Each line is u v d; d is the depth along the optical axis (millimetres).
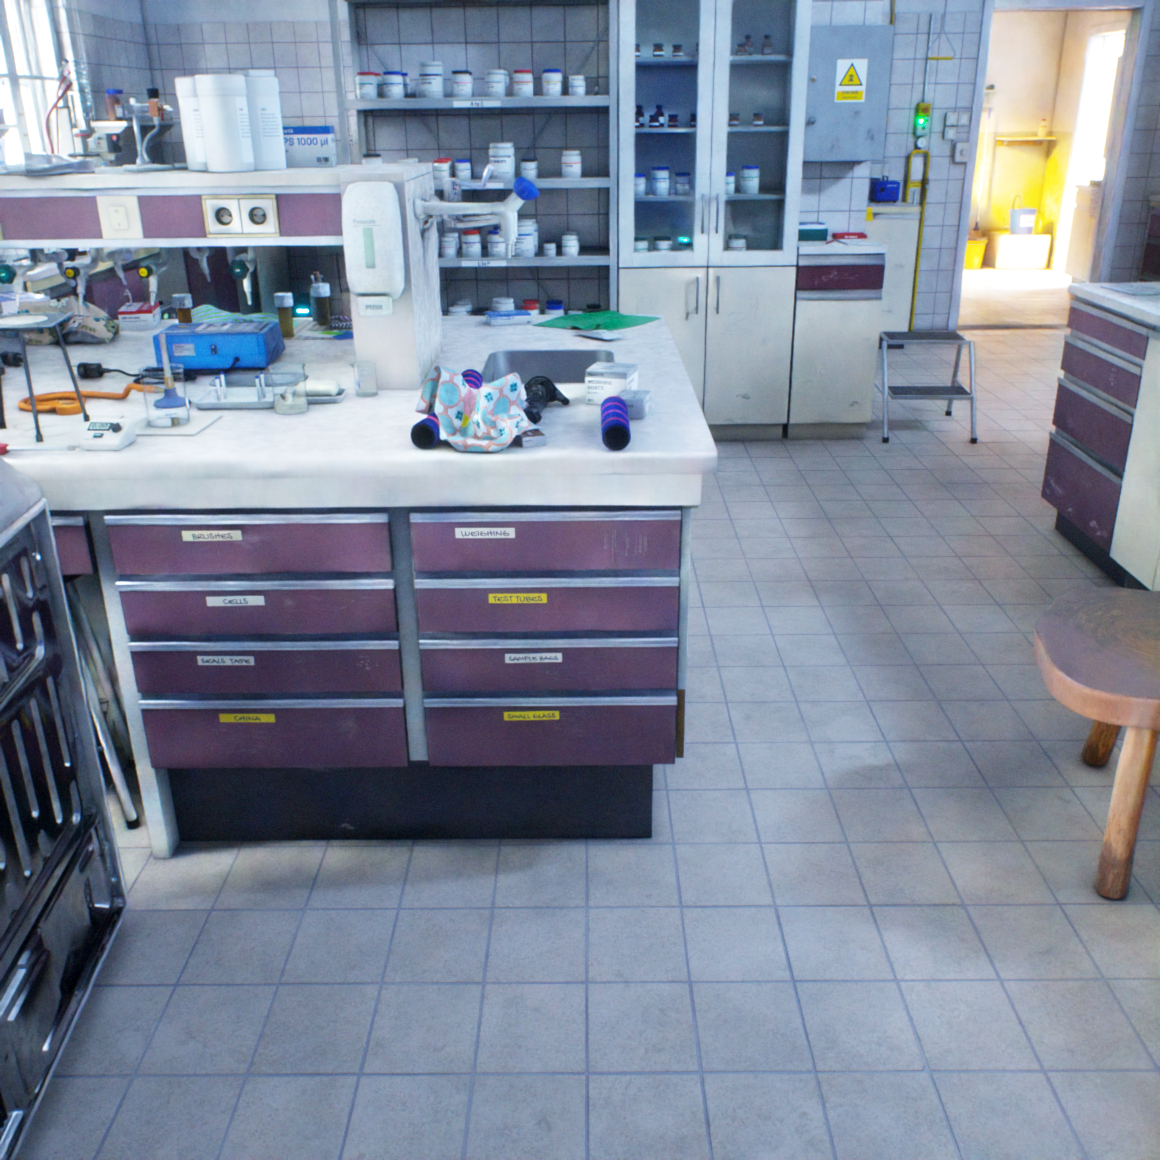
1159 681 2122
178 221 2401
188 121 2396
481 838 2437
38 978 1751
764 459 5073
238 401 2323
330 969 2072
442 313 5537
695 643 3325
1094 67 10102
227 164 2346
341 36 7280
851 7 5012
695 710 2952
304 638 2179
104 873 2097
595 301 5511
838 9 5015
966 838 2420
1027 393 6182
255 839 2441
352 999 2001
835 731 2844
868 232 7040
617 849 2400
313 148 2539
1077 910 2199
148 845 2433
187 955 2112
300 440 2102
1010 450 5158
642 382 2519
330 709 2220
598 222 5370
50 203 2388
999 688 3046
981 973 2042
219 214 2405
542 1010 1971
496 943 2132
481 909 2224
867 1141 1713
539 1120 1756
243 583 2112
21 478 1819
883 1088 1805
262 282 7205
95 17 6536
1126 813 2178
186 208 2391
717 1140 1717
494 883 2300
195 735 2244
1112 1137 1714
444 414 2068
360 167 2542
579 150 5246
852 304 5071
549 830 2429
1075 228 9613
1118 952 2088
